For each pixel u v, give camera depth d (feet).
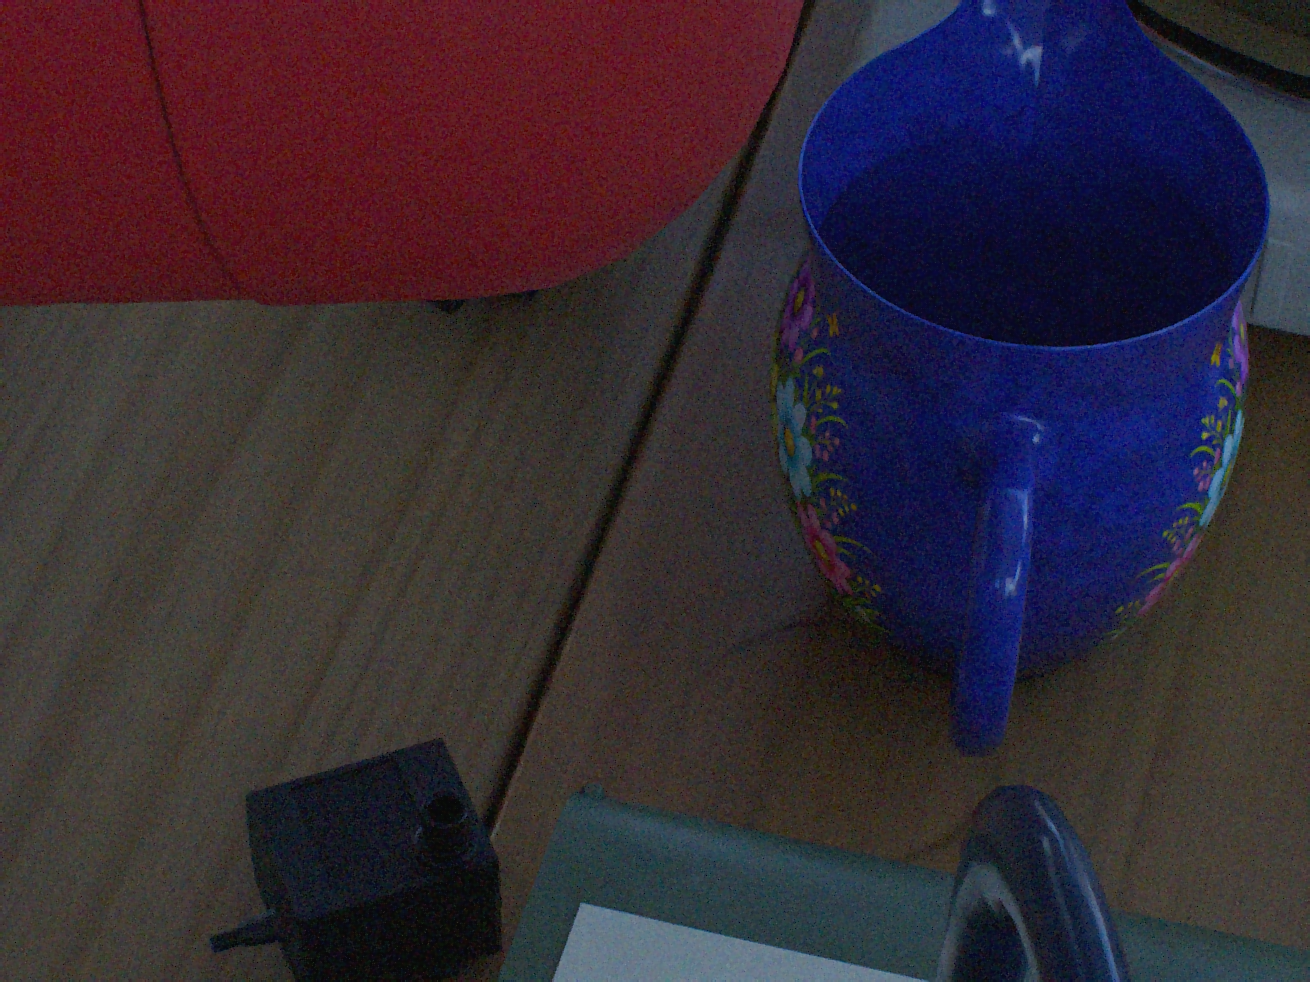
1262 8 2.493
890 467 2.212
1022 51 2.348
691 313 2.700
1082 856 1.307
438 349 2.654
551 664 2.465
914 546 2.244
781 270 2.724
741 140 0.757
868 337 2.171
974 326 2.508
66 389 2.616
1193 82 2.267
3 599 2.465
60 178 0.694
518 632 2.454
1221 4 2.512
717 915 1.898
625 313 2.686
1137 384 2.153
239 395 2.615
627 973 1.868
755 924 1.894
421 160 0.682
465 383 2.629
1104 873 2.312
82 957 2.246
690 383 2.633
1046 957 1.287
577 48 0.669
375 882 2.155
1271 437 2.606
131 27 0.660
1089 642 2.342
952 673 2.310
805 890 1.911
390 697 2.409
